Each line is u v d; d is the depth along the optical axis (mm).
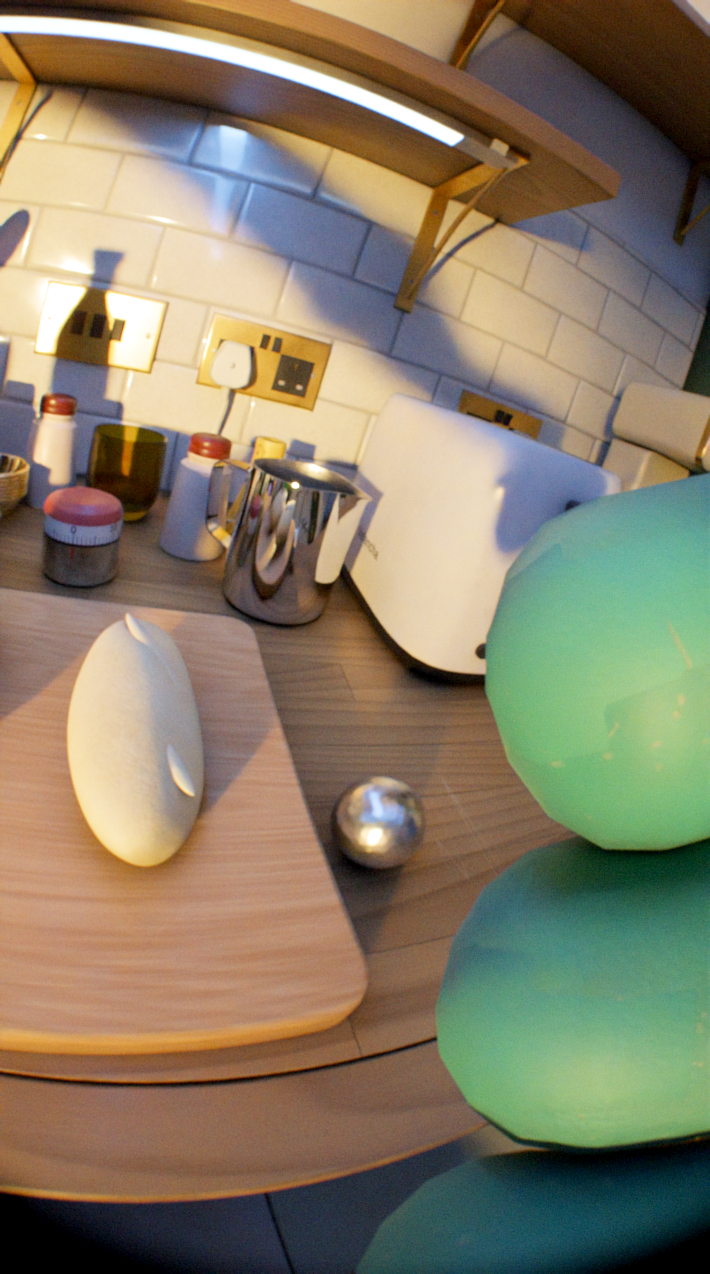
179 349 500
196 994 102
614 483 342
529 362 643
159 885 134
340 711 295
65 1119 57
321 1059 105
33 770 153
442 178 462
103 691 160
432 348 593
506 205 482
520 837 232
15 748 158
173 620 288
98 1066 78
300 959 125
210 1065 93
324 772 242
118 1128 62
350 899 174
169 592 358
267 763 208
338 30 239
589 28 371
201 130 395
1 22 167
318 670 330
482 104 296
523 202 457
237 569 354
